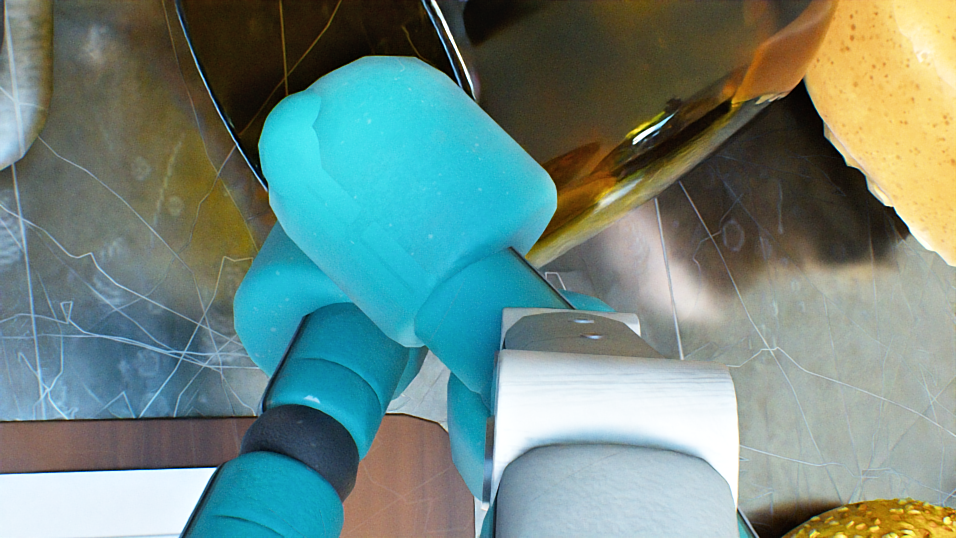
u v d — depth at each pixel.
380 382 0.164
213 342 0.241
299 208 0.149
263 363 0.180
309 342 0.165
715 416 0.087
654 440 0.086
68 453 0.228
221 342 0.241
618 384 0.089
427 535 0.246
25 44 0.219
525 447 0.086
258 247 0.246
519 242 0.152
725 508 0.083
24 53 0.219
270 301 0.172
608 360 0.091
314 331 0.166
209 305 0.241
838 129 0.247
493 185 0.145
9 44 0.218
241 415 0.241
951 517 0.261
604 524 0.079
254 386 0.242
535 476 0.083
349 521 0.242
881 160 0.243
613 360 0.091
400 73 0.150
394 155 0.145
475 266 0.144
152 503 0.230
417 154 0.145
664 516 0.080
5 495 0.223
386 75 0.149
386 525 0.244
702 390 0.088
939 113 0.232
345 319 0.166
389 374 0.166
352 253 0.147
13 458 0.225
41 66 0.220
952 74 0.230
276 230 0.178
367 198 0.145
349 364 0.163
